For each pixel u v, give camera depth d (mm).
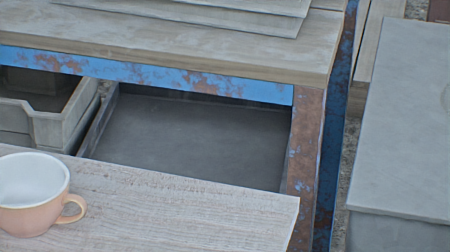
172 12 1180
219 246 1017
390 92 1355
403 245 1166
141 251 1007
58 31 1152
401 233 1156
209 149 1489
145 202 1077
